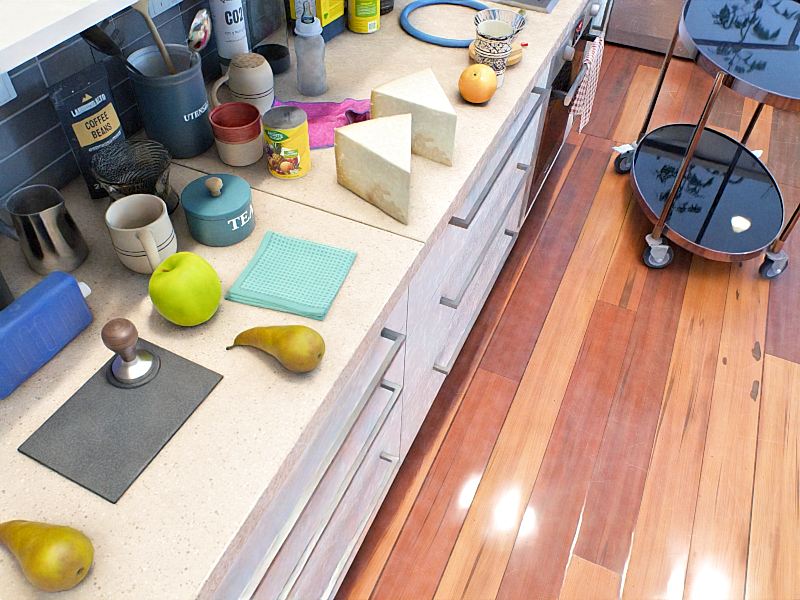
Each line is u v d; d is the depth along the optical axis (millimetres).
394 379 1262
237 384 850
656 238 2254
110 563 688
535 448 1827
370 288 978
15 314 799
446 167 1197
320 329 919
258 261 998
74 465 759
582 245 2425
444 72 1444
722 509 1717
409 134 1074
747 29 2046
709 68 1892
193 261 869
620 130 2979
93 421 800
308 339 829
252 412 822
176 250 991
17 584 670
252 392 842
